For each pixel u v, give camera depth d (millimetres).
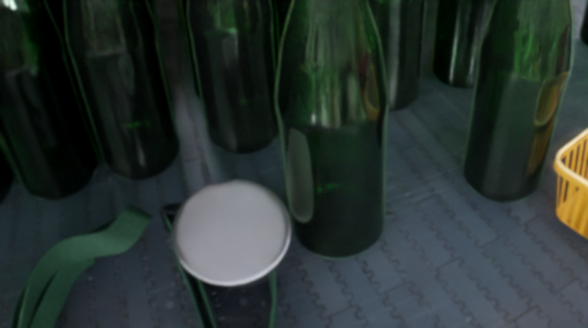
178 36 691
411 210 449
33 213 355
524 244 421
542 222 448
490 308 356
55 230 346
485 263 399
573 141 440
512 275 388
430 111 600
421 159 518
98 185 406
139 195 408
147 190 416
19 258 309
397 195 466
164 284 329
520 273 391
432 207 456
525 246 419
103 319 286
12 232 329
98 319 285
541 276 388
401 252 402
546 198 478
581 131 587
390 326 333
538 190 489
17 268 300
